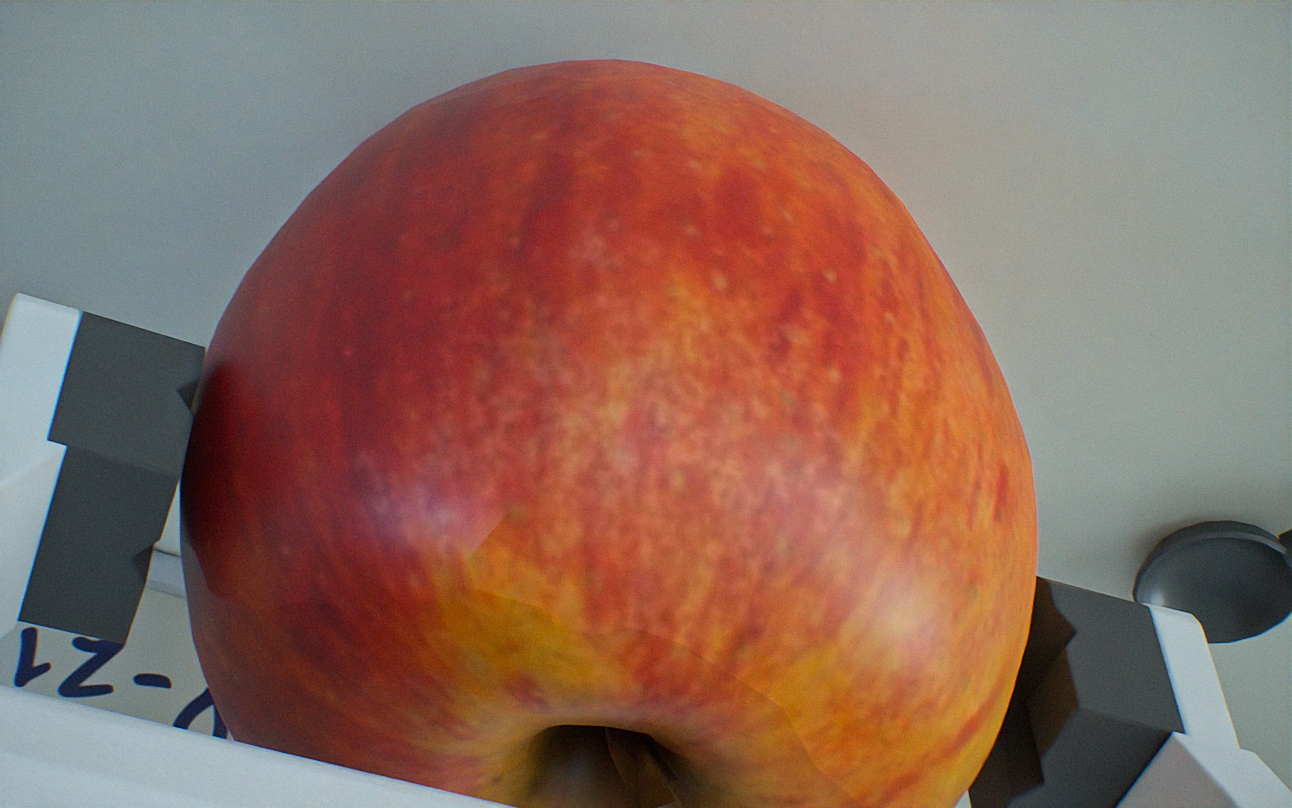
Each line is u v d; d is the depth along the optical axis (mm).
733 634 151
